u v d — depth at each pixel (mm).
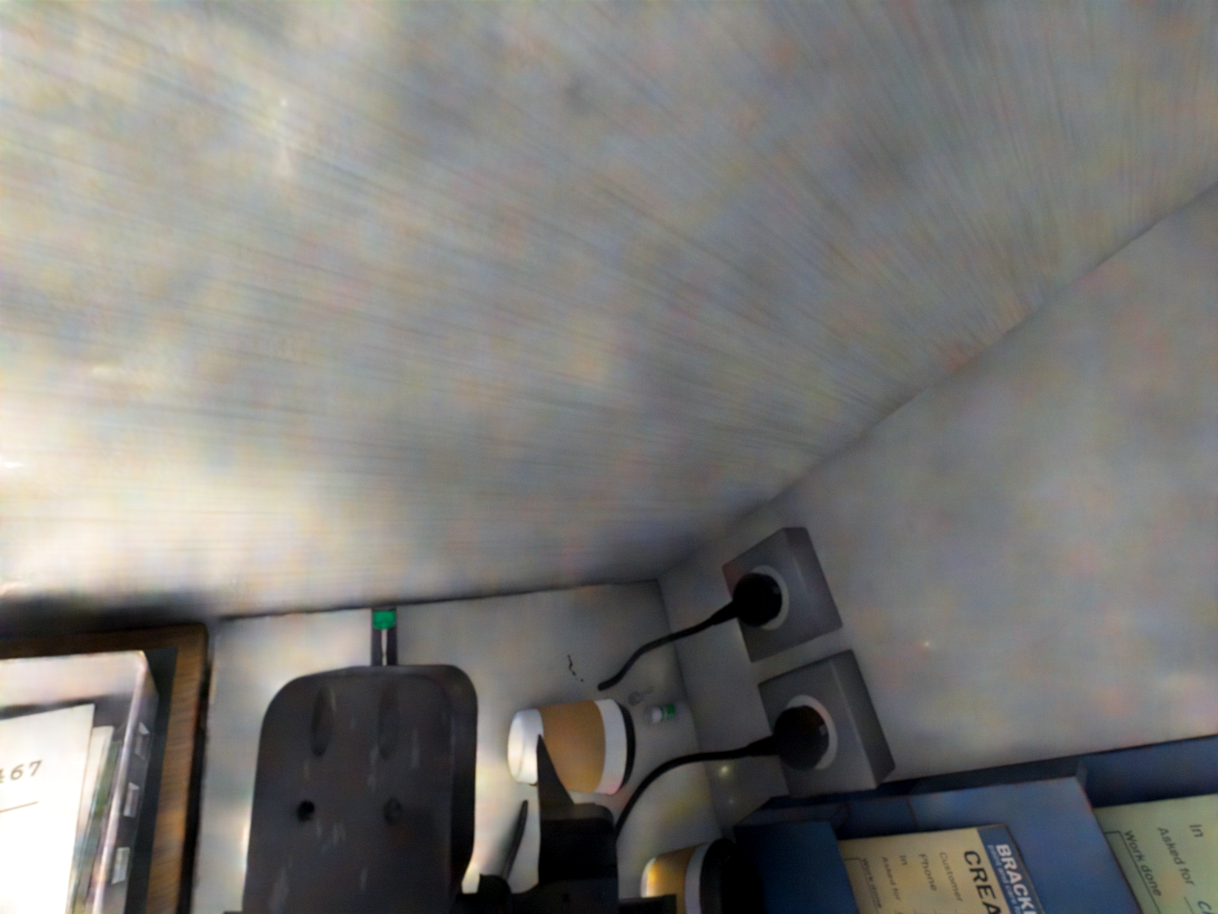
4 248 106
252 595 302
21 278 113
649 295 189
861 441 400
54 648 248
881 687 373
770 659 462
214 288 132
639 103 127
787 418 325
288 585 306
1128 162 205
